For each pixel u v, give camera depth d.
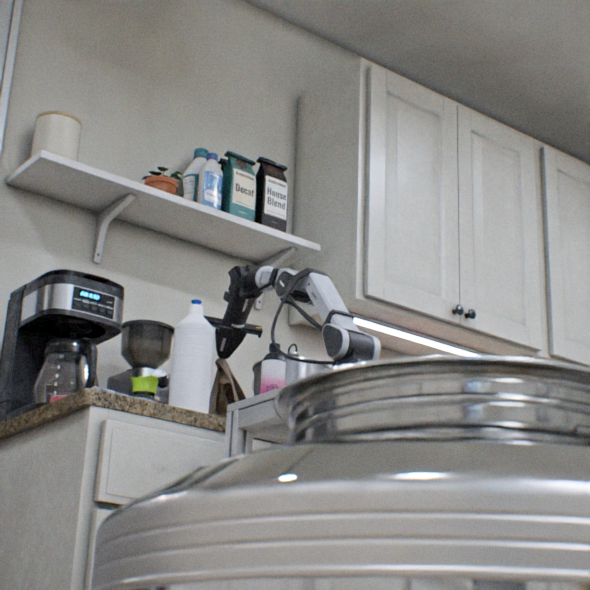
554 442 0.567
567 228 3.729
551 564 0.498
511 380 0.652
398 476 0.522
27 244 2.858
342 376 0.683
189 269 3.148
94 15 3.179
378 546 0.510
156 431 2.172
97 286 2.550
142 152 3.155
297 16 3.620
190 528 0.565
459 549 0.503
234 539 0.544
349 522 0.519
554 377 0.658
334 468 0.542
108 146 3.090
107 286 2.566
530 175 3.678
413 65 3.864
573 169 3.835
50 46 3.060
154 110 3.220
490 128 3.614
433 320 3.244
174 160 3.217
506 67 3.855
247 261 3.283
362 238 3.155
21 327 2.585
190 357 2.361
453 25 3.635
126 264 3.024
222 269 3.219
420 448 0.555
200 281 3.160
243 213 3.096
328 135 3.390
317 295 2.372
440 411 0.648
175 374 2.360
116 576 0.610
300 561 0.522
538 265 3.578
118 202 2.923
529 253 3.566
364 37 3.717
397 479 0.521
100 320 2.531
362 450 0.564
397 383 0.662
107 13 3.209
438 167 3.417
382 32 3.686
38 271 2.856
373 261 3.129
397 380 0.662
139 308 3.012
